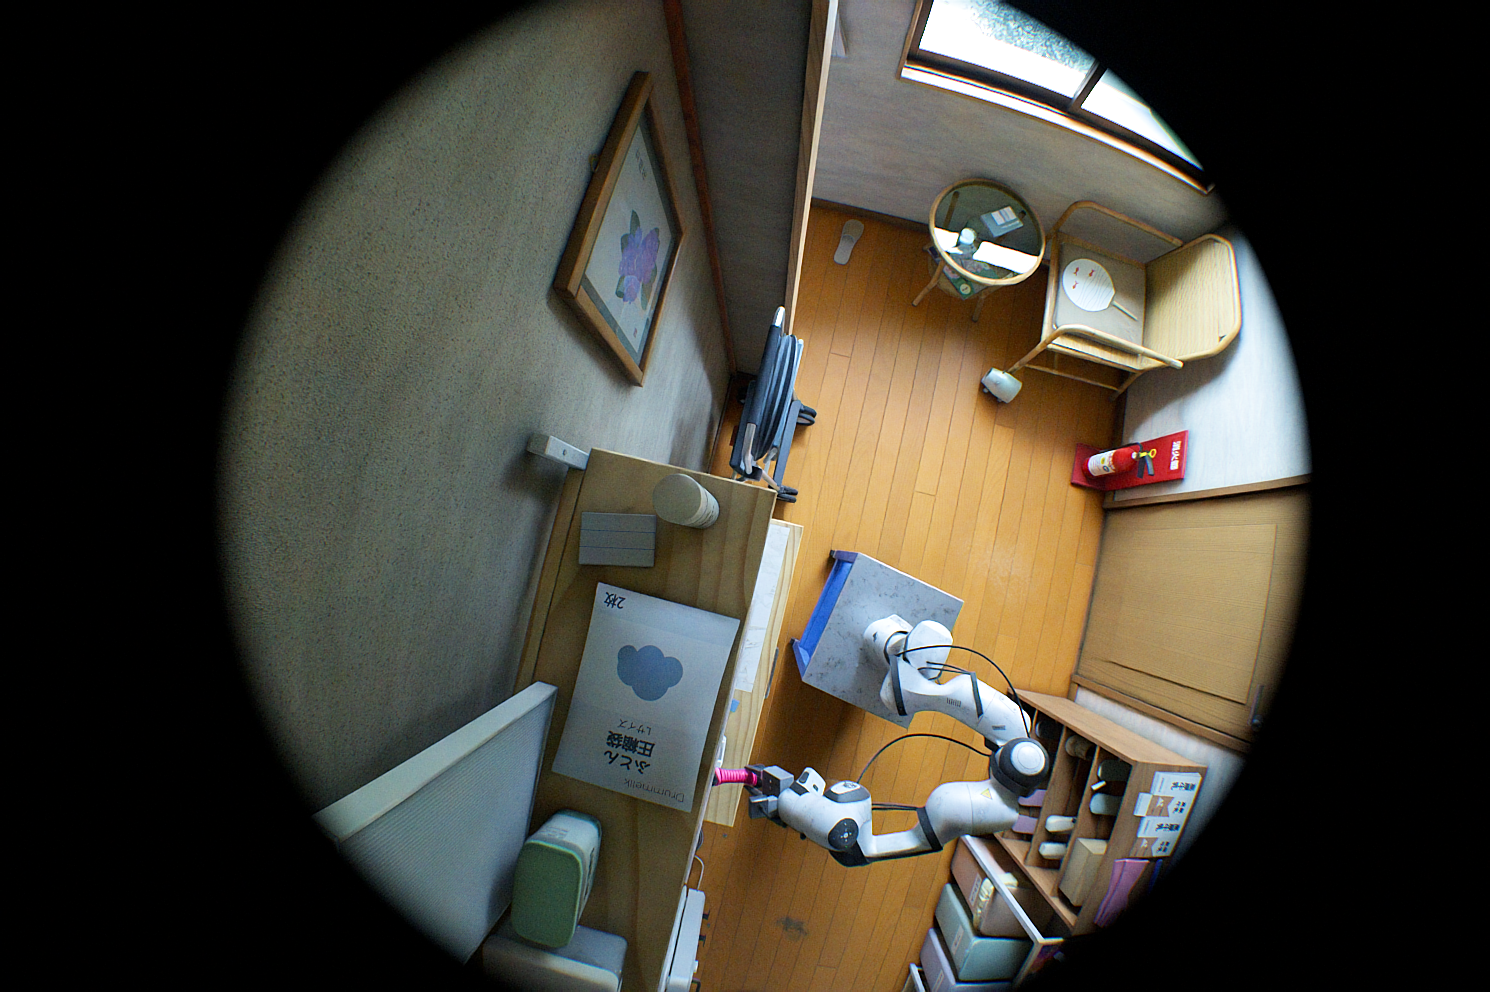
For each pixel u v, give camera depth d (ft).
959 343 7.326
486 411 1.595
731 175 3.129
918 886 6.617
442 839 1.325
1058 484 7.133
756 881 6.641
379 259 0.997
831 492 7.134
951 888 6.474
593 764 2.026
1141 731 5.248
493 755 1.617
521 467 1.920
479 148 1.194
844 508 7.112
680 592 2.153
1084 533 7.066
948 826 3.105
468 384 1.463
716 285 4.591
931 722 6.839
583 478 2.204
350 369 1.006
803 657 5.707
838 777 6.777
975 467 7.159
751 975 6.493
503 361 1.620
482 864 1.623
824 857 6.670
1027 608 6.975
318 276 0.846
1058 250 6.228
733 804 4.565
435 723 1.647
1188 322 5.443
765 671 4.678
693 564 2.164
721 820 4.551
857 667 5.090
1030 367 6.853
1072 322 6.022
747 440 3.896
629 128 1.875
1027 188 5.980
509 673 2.199
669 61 2.182
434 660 1.584
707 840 6.700
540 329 1.804
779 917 6.586
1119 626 6.190
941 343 7.327
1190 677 4.777
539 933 1.710
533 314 1.728
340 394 0.995
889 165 6.298
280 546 0.905
